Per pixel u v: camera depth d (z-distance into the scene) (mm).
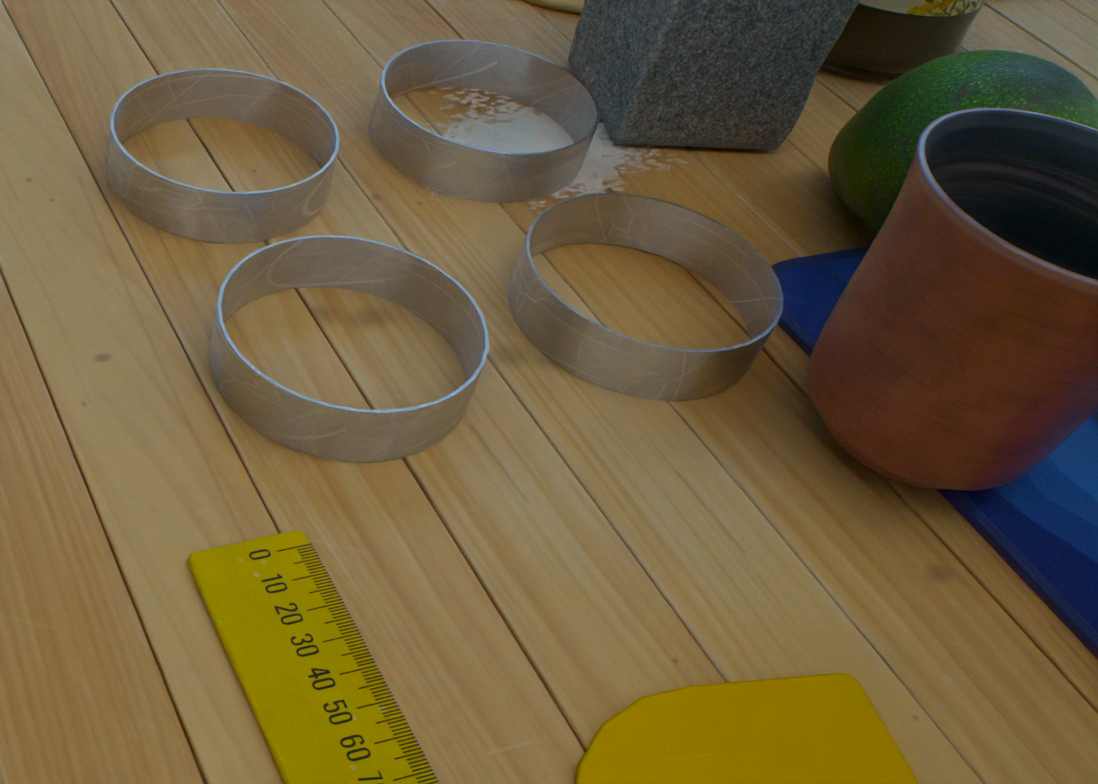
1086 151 312
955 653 307
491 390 366
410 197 430
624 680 299
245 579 312
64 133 450
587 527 331
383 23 513
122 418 354
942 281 294
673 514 335
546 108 467
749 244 385
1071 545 328
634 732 286
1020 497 339
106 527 327
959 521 336
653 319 390
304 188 401
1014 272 277
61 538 323
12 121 454
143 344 375
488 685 297
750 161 453
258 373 338
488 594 317
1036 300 278
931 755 287
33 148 443
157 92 444
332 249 383
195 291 392
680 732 286
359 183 435
